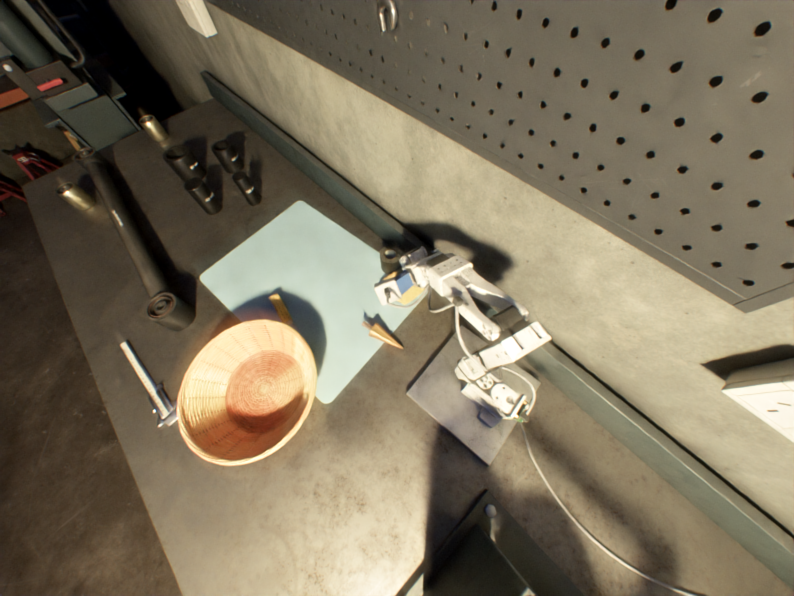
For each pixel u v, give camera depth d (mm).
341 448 473
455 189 417
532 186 298
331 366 534
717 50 154
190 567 406
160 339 574
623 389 420
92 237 709
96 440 1309
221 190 774
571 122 232
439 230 519
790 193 167
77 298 626
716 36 152
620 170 228
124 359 556
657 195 235
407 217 576
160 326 587
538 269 395
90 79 942
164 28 1008
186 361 551
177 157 770
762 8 136
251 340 567
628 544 403
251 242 680
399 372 529
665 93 181
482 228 427
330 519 428
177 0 660
